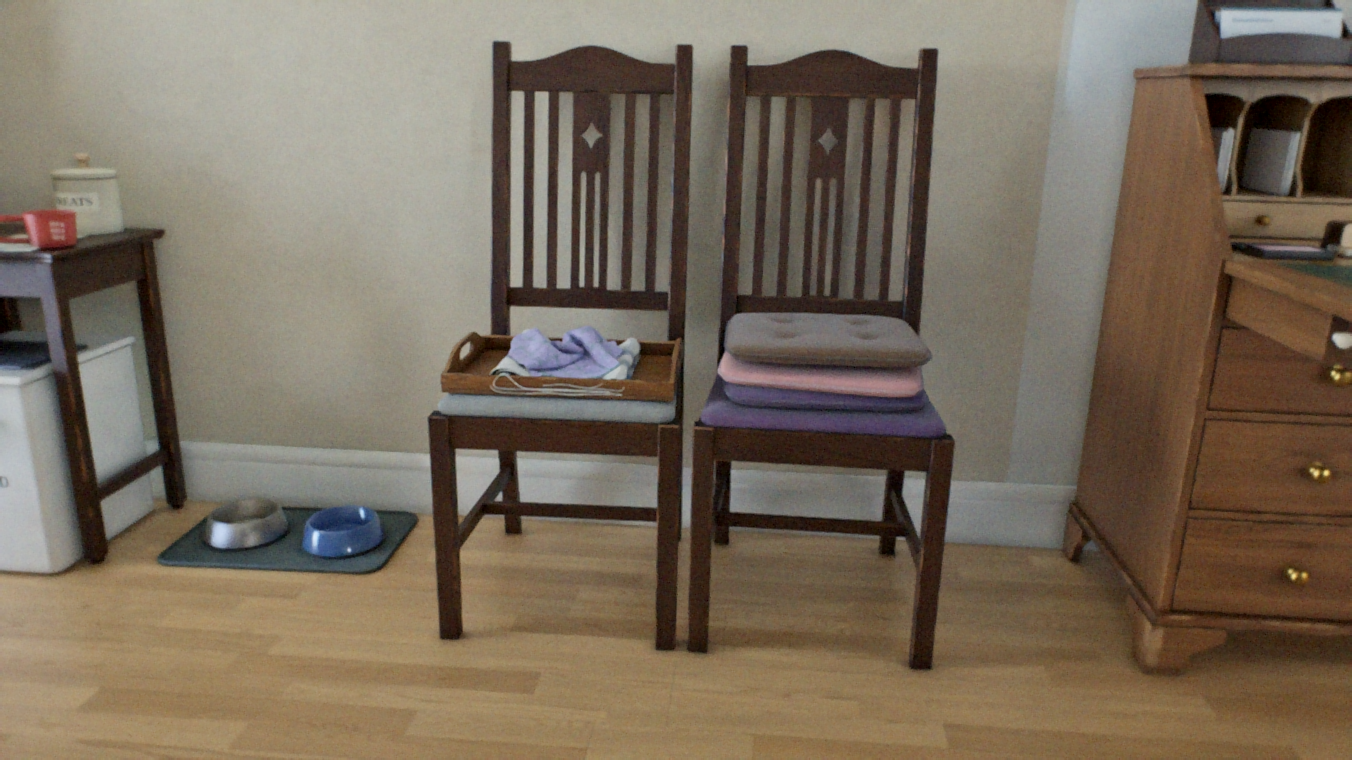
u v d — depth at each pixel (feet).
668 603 5.874
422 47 6.881
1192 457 5.474
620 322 7.314
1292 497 5.487
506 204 6.696
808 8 6.588
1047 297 6.986
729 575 6.925
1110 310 6.748
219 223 7.373
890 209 6.533
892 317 6.609
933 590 5.665
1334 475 5.431
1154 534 5.853
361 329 7.510
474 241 7.239
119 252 6.970
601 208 6.702
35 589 6.535
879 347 5.452
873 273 7.047
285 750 4.995
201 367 7.717
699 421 5.640
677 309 6.710
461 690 5.527
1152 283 6.047
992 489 7.381
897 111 6.445
